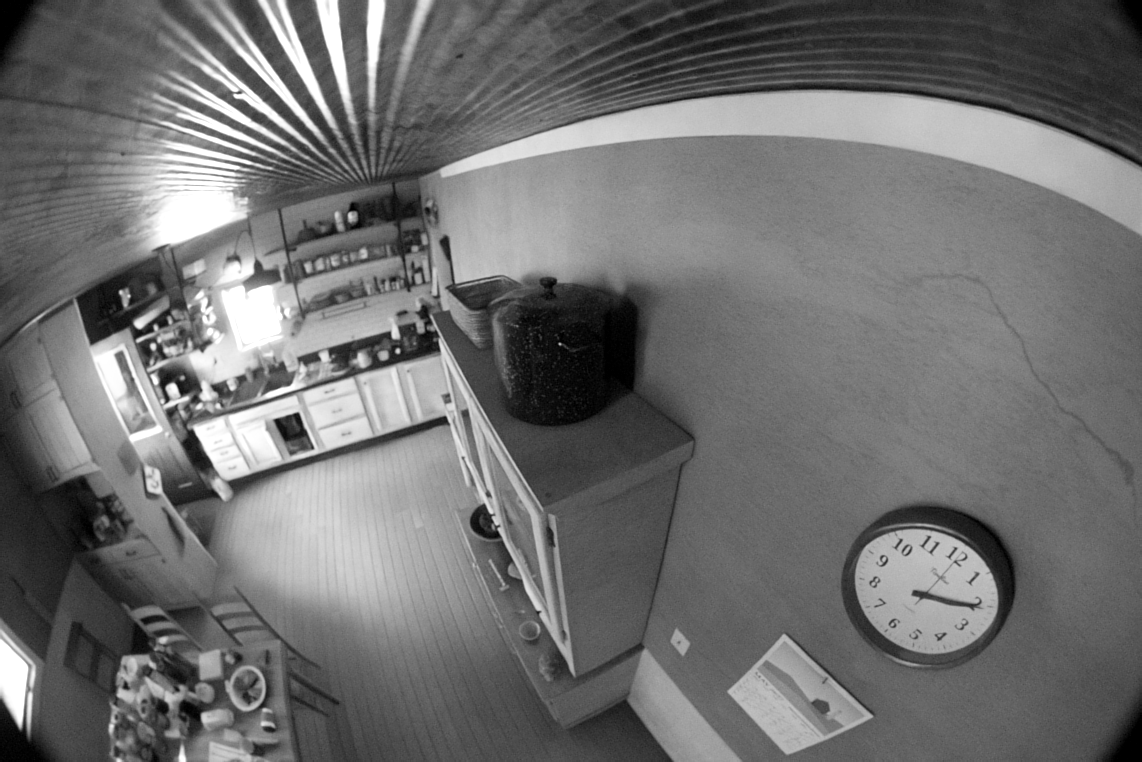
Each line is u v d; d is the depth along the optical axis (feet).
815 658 1.685
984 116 0.517
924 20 0.321
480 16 0.636
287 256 9.064
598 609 3.041
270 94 0.744
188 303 7.784
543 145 3.079
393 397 11.794
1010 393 0.720
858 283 1.221
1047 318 0.550
